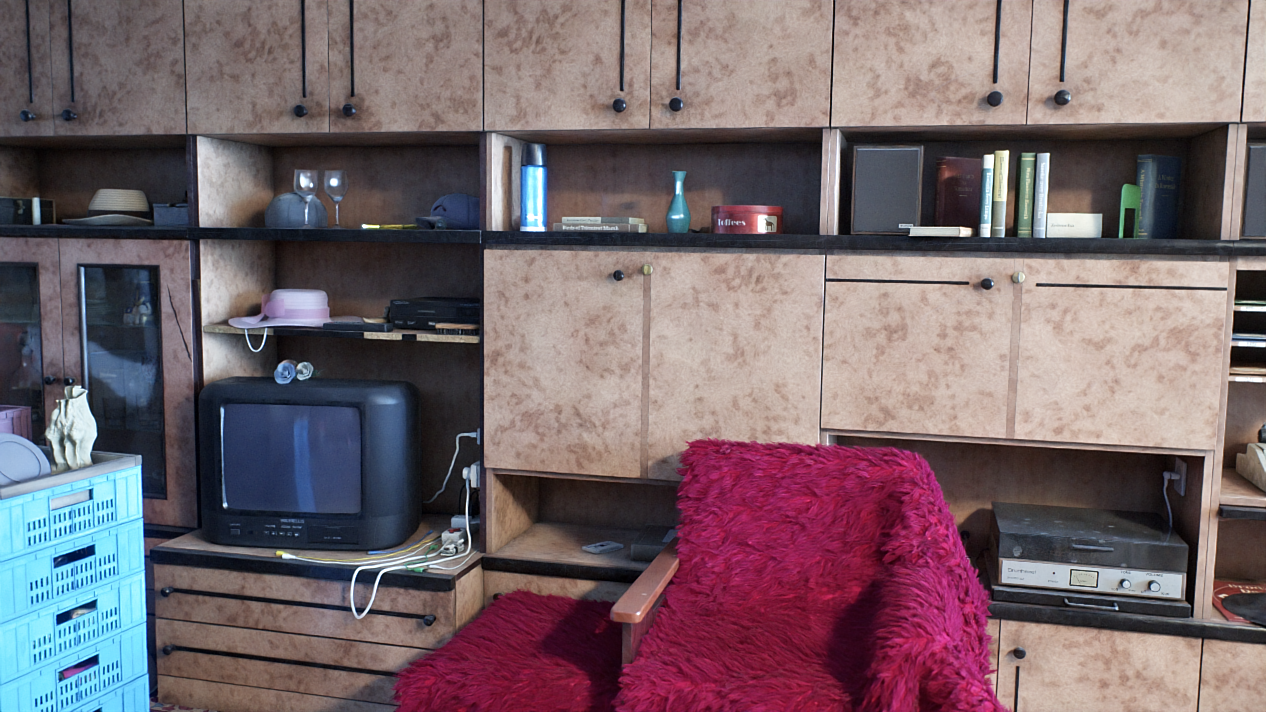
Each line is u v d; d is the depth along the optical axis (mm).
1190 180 2761
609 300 2819
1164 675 2570
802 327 2701
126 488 2517
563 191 3237
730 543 2573
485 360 2923
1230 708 2540
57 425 2459
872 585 2488
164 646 3001
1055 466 2965
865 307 2658
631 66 2744
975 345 2602
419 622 2827
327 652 2906
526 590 2960
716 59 2689
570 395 2872
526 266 2867
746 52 2669
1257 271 2793
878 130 2700
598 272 2819
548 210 3254
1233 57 2404
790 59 2644
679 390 2797
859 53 2602
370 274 3423
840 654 2284
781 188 3075
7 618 2223
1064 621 2600
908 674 2033
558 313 2858
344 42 2933
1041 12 2493
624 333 2818
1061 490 2967
